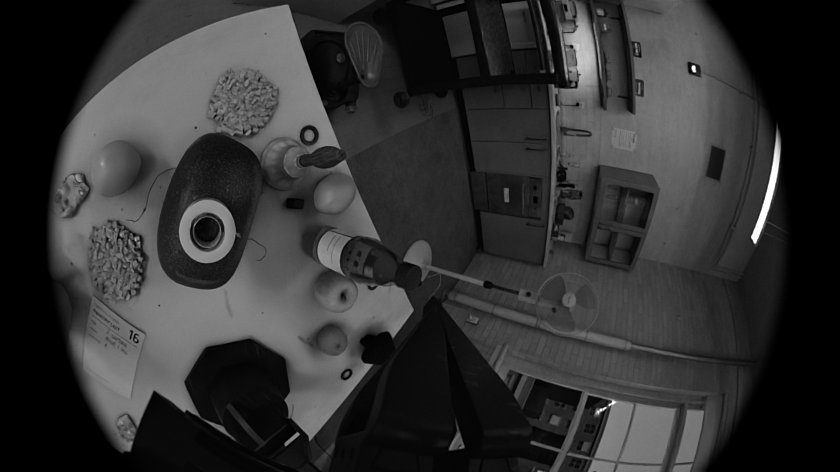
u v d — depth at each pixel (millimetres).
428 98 1708
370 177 1425
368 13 1049
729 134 692
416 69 1257
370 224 501
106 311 98
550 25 675
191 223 136
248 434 202
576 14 1013
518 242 2575
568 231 2710
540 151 1842
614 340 1519
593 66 1458
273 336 349
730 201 965
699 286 1470
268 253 329
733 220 973
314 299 415
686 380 897
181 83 154
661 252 1953
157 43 272
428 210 1997
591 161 2055
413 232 1886
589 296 2090
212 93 199
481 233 2928
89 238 78
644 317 1629
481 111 1927
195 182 146
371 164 1409
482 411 55
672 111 1151
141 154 138
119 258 121
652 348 1285
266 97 257
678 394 907
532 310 2195
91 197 76
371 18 1080
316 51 791
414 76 1259
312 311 414
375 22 1101
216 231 169
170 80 138
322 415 457
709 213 1264
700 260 1542
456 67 1836
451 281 2618
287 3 624
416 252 1907
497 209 2497
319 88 847
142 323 154
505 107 1781
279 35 241
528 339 1959
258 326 324
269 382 295
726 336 820
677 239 1723
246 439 194
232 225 167
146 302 163
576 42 1402
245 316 304
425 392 55
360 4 768
